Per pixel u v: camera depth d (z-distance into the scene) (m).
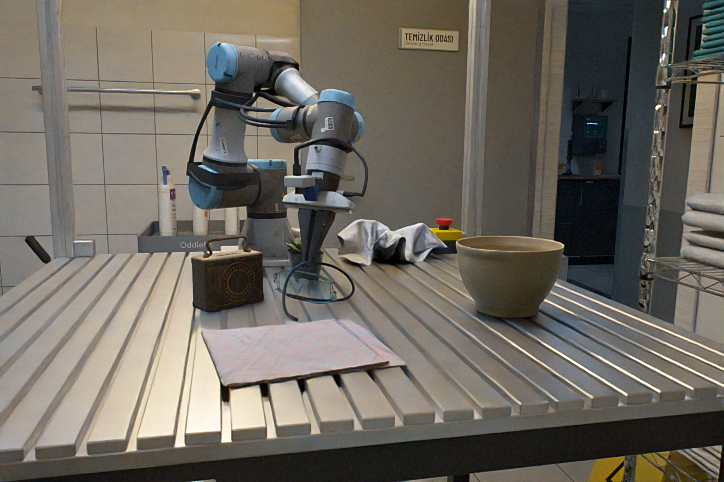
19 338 0.798
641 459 1.540
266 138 2.551
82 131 2.396
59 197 1.345
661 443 0.672
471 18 1.502
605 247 6.228
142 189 2.478
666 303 3.767
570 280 5.516
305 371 0.681
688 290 1.709
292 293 1.060
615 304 1.011
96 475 0.540
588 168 6.543
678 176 3.643
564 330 0.863
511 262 0.872
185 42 2.425
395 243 1.314
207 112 1.188
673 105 3.670
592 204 6.118
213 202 1.213
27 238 2.035
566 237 6.114
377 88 2.412
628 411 0.643
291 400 0.615
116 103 2.407
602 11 6.276
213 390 0.637
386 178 2.478
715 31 1.137
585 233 6.153
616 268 4.244
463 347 0.784
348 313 0.936
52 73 1.303
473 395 0.633
